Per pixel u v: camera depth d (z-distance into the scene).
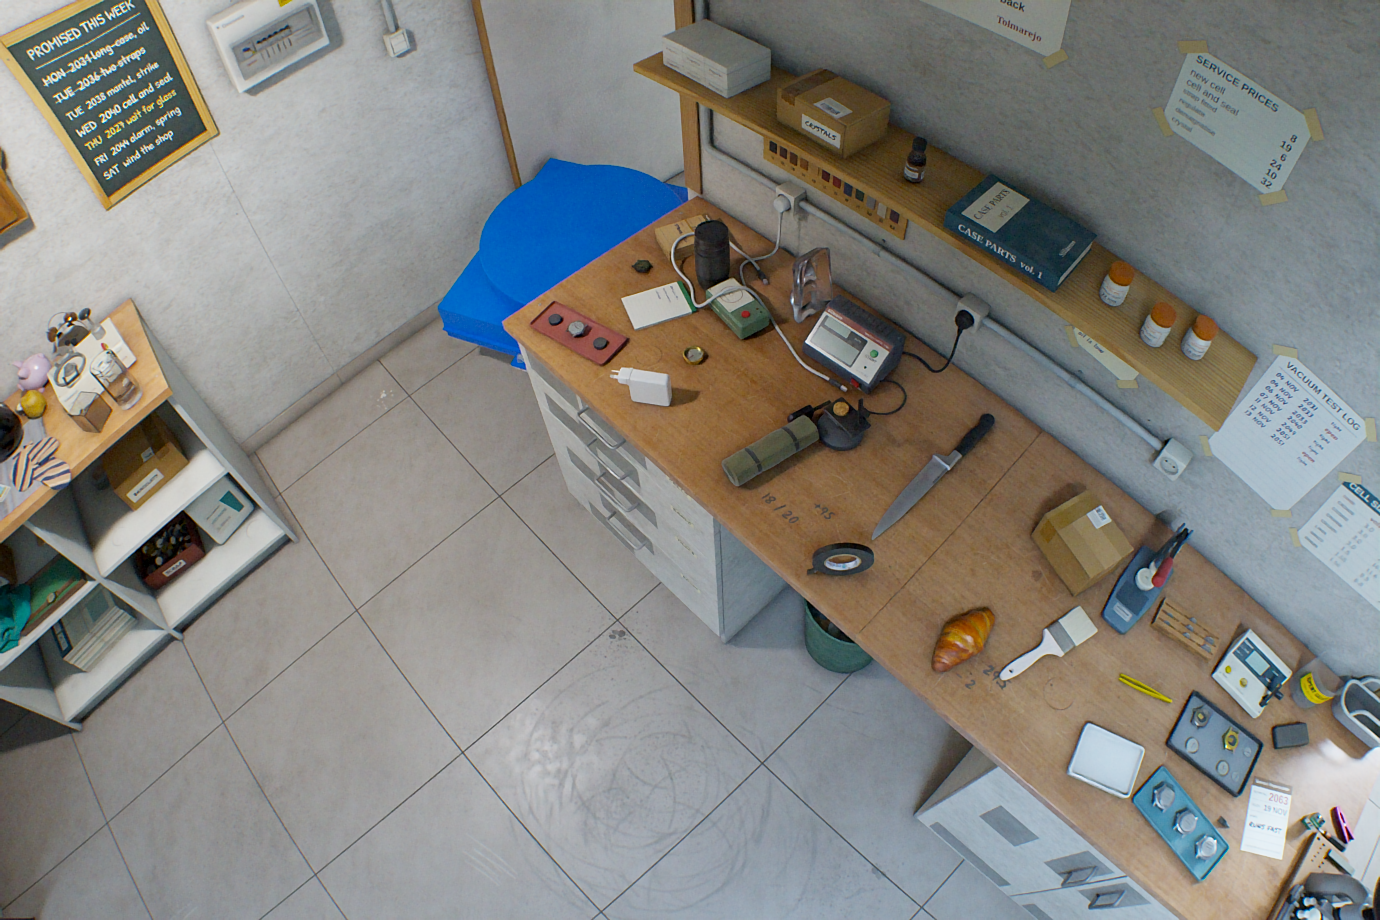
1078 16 0.965
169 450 1.991
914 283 1.646
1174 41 0.872
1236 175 0.930
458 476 2.598
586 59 2.648
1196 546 1.440
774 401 1.652
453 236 2.810
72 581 1.849
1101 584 1.405
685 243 1.868
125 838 1.878
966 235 1.206
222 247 2.104
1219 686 1.274
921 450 1.579
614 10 2.577
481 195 2.783
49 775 1.966
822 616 2.182
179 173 1.838
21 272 1.602
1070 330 1.388
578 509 2.521
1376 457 0.973
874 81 1.358
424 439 2.684
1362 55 0.676
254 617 2.317
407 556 2.438
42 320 1.726
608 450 1.845
